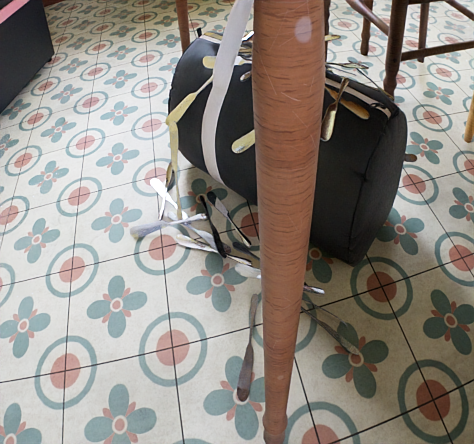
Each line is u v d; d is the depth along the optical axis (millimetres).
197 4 1727
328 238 673
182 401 600
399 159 694
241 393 599
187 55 828
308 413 570
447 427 524
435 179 870
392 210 820
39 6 1353
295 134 242
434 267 714
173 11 1696
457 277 693
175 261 783
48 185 976
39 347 675
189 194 904
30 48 1332
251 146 718
